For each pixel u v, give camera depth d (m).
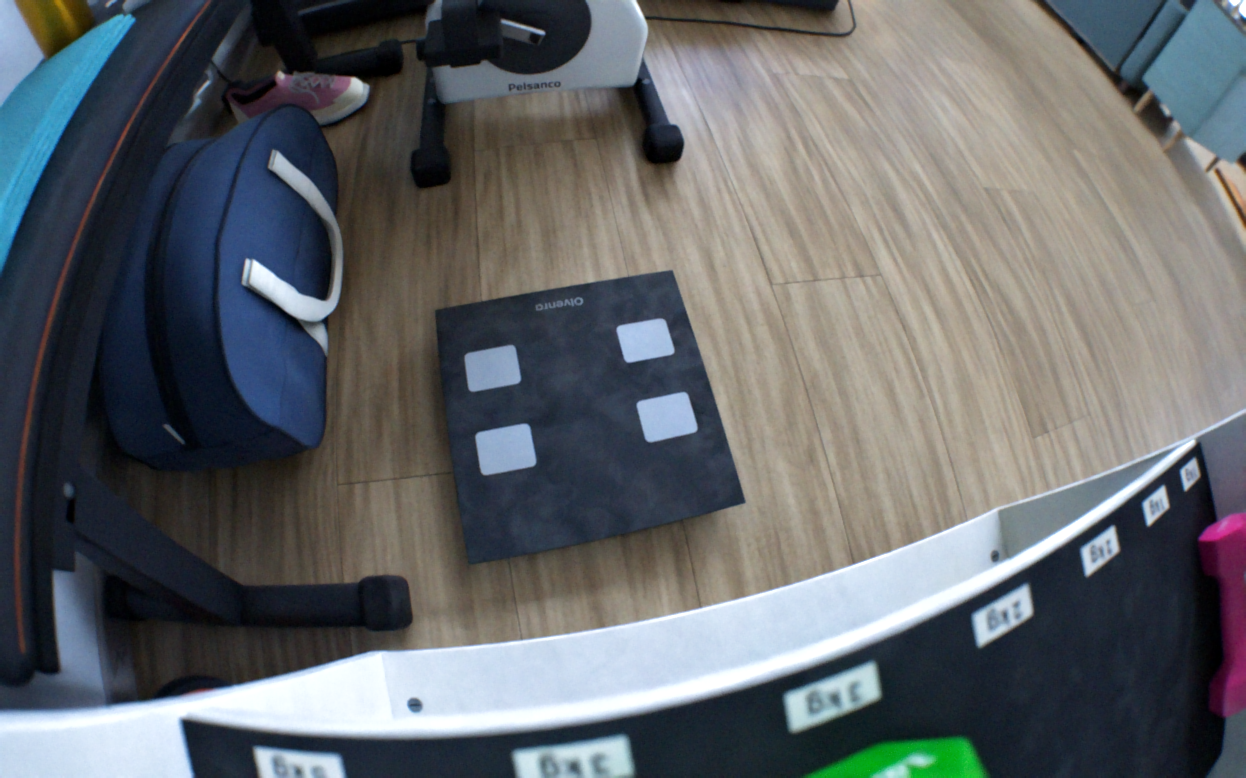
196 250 0.396
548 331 0.606
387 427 0.571
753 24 0.986
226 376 0.393
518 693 0.386
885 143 0.852
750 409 0.614
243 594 0.431
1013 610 0.176
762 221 0.736
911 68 1.000
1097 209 0.898
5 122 0.163
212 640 0.439
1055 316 0.729
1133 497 0.202
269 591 0.440
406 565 0.511
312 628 0.468
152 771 0.100
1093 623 0.172
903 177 0.817
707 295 0.675
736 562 0.540
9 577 0.099
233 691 0.184
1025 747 0.147
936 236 0.766
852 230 0.747
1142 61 1.134
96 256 0.196
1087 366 0.693
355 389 0.586
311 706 0.246
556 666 0.399
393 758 0.142
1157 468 0.221
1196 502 0.202
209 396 0.397
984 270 0.749
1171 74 1.006
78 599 0.350
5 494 0.110
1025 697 0.158
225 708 0.166
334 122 0.765
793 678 0.165
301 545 0.504
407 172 0.729
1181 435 0.655
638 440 0.562
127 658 0.394
